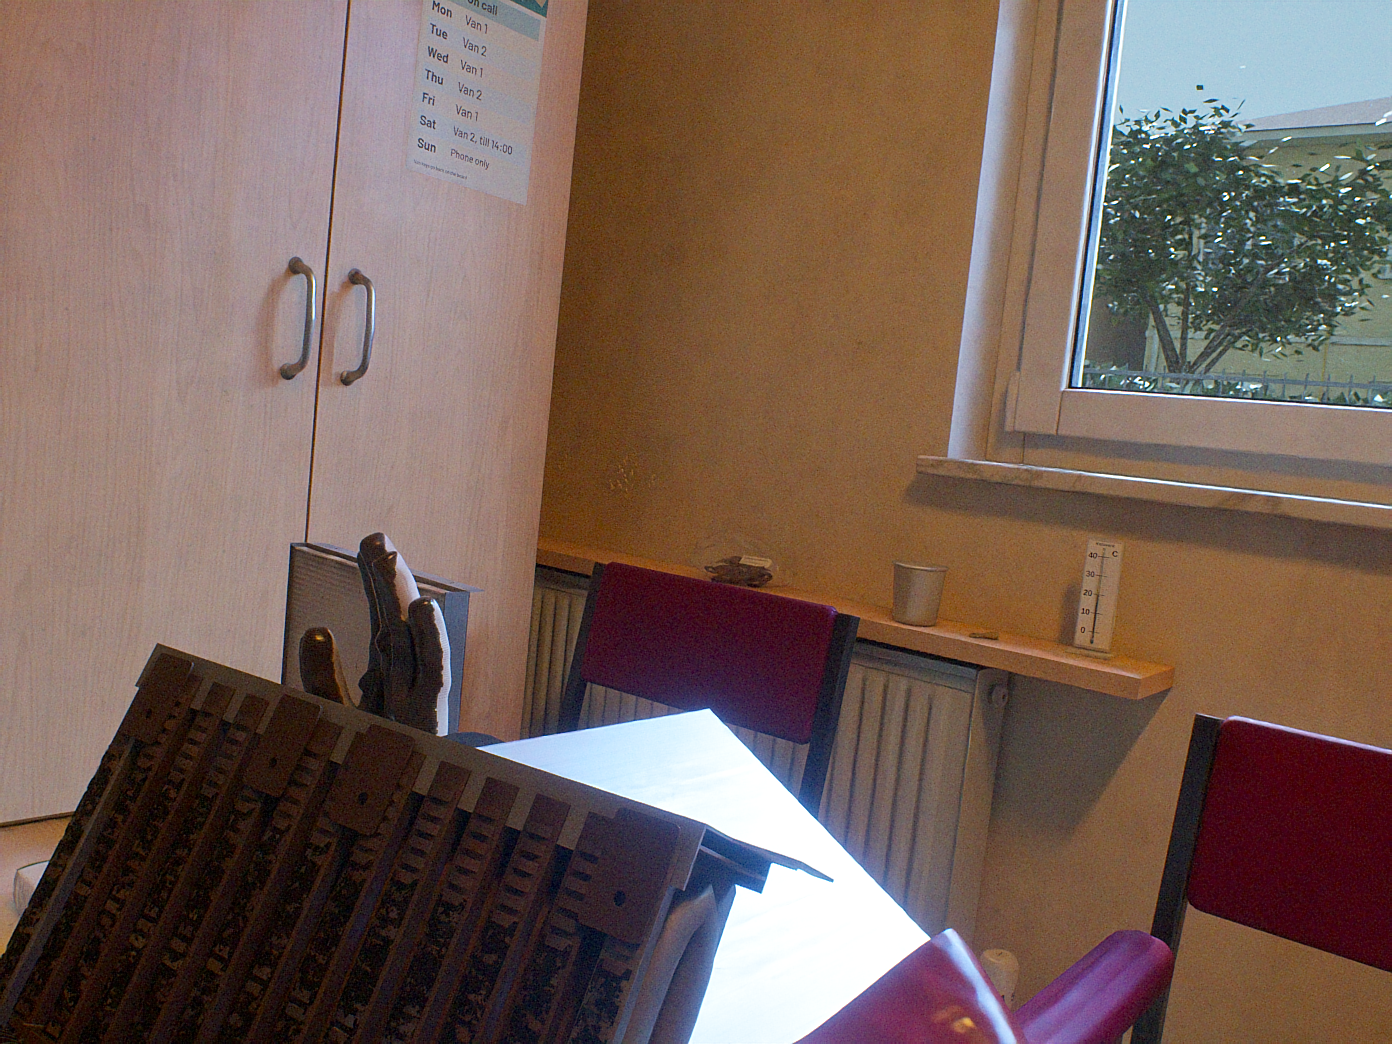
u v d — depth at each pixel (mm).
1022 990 1500
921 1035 311
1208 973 1350
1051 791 1476
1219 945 1342
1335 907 900
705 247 1843
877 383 1641
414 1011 330
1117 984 847
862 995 325
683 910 327
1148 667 1350
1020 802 1503
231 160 1287
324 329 1408
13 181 1116
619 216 1964
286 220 1349
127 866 407
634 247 1941
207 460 1314
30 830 716
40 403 1165
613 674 1549
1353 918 892
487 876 345
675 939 323
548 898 343
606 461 1983
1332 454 1351
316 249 1385
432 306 1528
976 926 1542
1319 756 931
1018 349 1626
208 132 1262
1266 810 944
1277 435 1390
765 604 1434
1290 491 1399
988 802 1490
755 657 1421
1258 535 1317
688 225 1865
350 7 1374
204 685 438
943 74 1573
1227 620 1339
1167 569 1383
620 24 1963
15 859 672
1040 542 1486
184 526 1303
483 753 365
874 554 1644
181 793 415
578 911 322
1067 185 1558
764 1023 468
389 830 365
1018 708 1505
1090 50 1536
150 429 1257
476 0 1514
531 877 335
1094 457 1556
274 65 1310
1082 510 1450
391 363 1490
